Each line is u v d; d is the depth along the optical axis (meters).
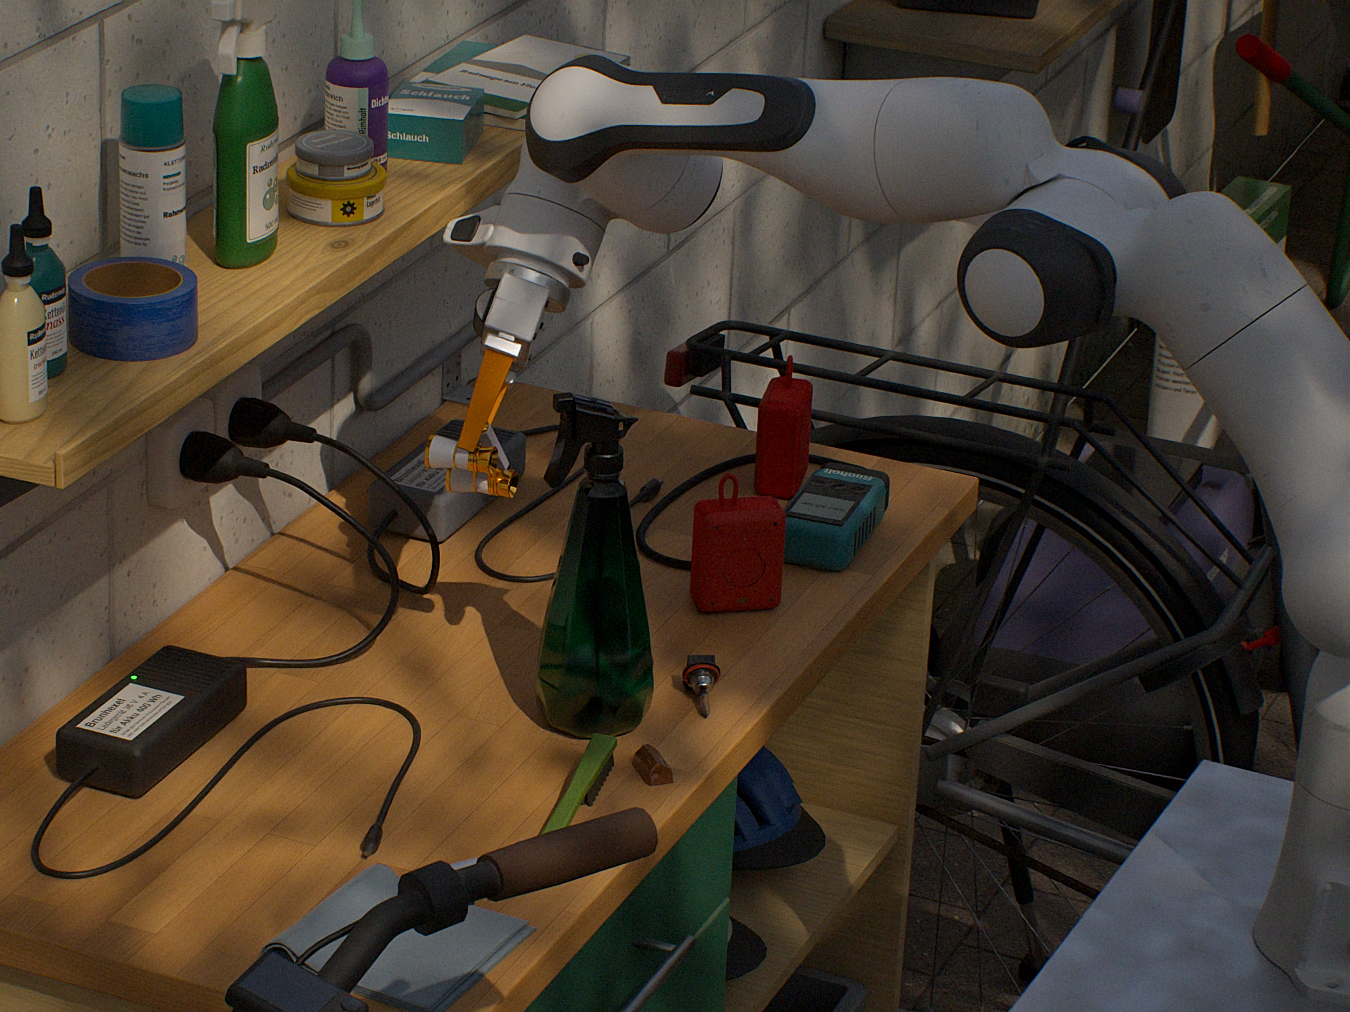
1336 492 2.723
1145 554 4.015
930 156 2.865
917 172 2.875
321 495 3.258
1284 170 7.055
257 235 3.136
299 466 3.547
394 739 3.162
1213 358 2.770
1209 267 2.761
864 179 2.907
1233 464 5.150
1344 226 6.317
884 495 3.552
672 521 3.564
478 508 3.549
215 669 3.161
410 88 3.442
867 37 4.582
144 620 3.330
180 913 2.901
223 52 3.056
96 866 2.961
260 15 3.083
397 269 3.652
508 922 2.889
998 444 4.044
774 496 3.611
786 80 2.928
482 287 3.844
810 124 2.914
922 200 2.890
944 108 2.864
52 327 2.905
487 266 3.218
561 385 4.087
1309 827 2.863
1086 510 4.027
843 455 3.712
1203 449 5.192
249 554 3.474
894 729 3.778
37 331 2.823
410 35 3.571
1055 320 2.794
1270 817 3.113
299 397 3.517
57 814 3.033
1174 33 5.842
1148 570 4.015
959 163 2.854
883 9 4.640
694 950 3.228
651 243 4.241
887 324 5.081
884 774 3.803
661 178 3.053
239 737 3.158
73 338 2.980
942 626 5.296
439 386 3.798
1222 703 4.019
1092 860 4.720
